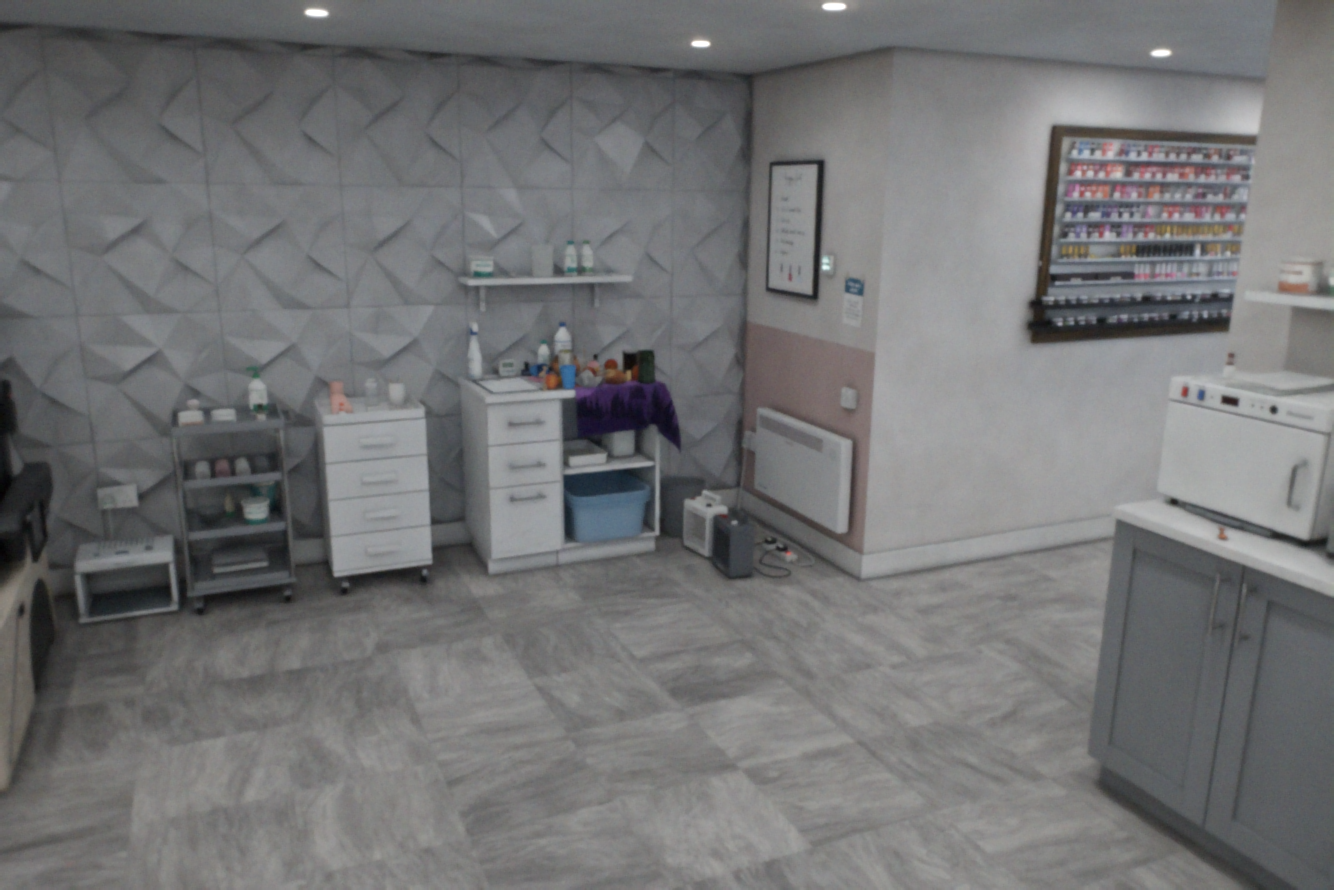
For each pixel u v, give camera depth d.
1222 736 2.607
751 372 5.450
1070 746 3.273
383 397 4.625
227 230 4.314
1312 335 2.870
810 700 3.546
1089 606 4.396
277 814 2.860
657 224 5.137
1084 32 3.698
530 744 3.240
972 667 3.812
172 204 4.212
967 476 4.795
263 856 2.680
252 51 4.214
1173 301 4.951
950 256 4.465
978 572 4.775
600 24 3.671
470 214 4.726
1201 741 2.666
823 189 4.670
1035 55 4.316
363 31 3.914
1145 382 5.152
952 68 4.251
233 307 4.401
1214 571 2.586
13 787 2.971
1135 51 4.158
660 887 2.582
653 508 4.912
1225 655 2.578
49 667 3.710
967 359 4.635
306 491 4.692
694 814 2.887
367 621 4.141
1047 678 3.733
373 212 4.556
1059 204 4.646
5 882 2.567
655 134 5.005
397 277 4.646
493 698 3.529
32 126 3.948
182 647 3.885
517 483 4.540
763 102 5.088
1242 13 3.277
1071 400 4.965
